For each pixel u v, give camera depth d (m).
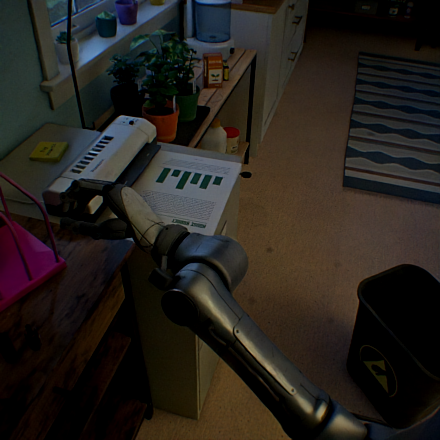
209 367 1.321
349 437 0.527
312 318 1.650
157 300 0.990
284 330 1.606
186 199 0.985
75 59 1.314
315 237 1.989
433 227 2.072
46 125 1.231
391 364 1.213
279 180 2.311
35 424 0.667
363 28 4.389
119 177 0.994
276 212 2.113
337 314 1.668
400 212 2.148
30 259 0.790
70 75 1.261
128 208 0.608
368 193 2.252
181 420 1.339
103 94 1.558
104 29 1.472
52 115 1.294
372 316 1.226
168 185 1.023
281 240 1.967
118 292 0.892
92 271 0.797
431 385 1.094
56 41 1.299
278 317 1.649
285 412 0.524
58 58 1.306
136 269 0.939
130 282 0.940
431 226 2.077
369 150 2.567
